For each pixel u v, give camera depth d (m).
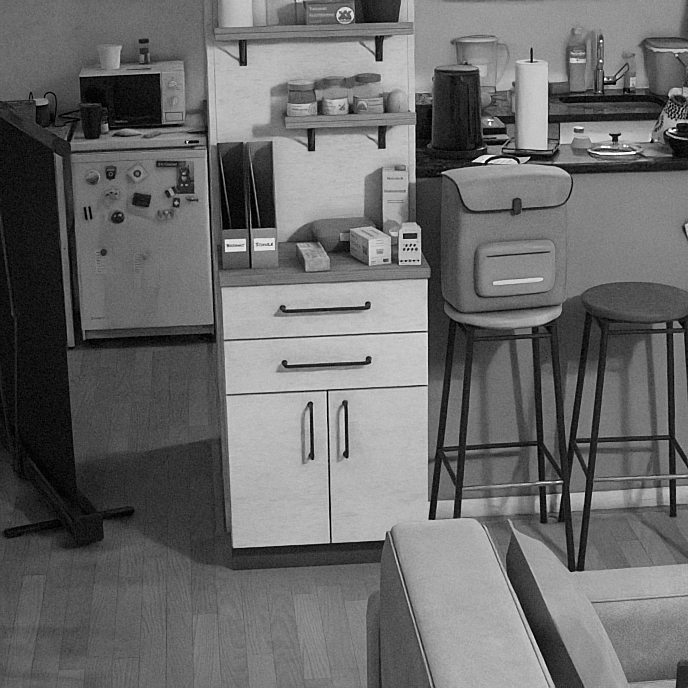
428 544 3.095
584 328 4.933
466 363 4.657
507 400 5.118
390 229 4.801
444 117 4.946
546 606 2.869
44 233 4.960
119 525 5.204
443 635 2.757
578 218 4.963
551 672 2.897
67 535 5.136
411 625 2.843
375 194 4.858
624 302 4.746
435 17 7.149
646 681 3.404
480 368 5.078
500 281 4.597
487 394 5.106
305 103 4.653
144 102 7.104
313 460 4.733
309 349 4.632
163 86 6.799
